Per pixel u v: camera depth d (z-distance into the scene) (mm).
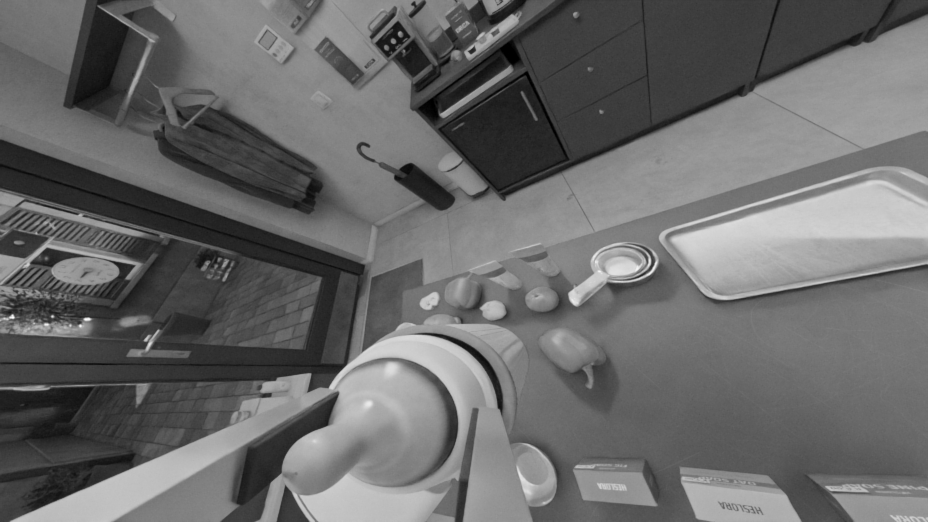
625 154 1466
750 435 289
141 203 1400
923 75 935
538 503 343
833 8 957
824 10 960
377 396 77
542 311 460
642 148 1424
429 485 77
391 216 2535
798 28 1007
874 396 258
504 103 1191
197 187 1541
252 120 1579
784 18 975
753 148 1125
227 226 1684
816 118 1051
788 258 336
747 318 333
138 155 1386
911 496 200
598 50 1019
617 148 1514
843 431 259
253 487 55
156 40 1027
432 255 1990
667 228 435
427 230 2182
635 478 282
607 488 291
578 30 956
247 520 1048
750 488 243
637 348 382
